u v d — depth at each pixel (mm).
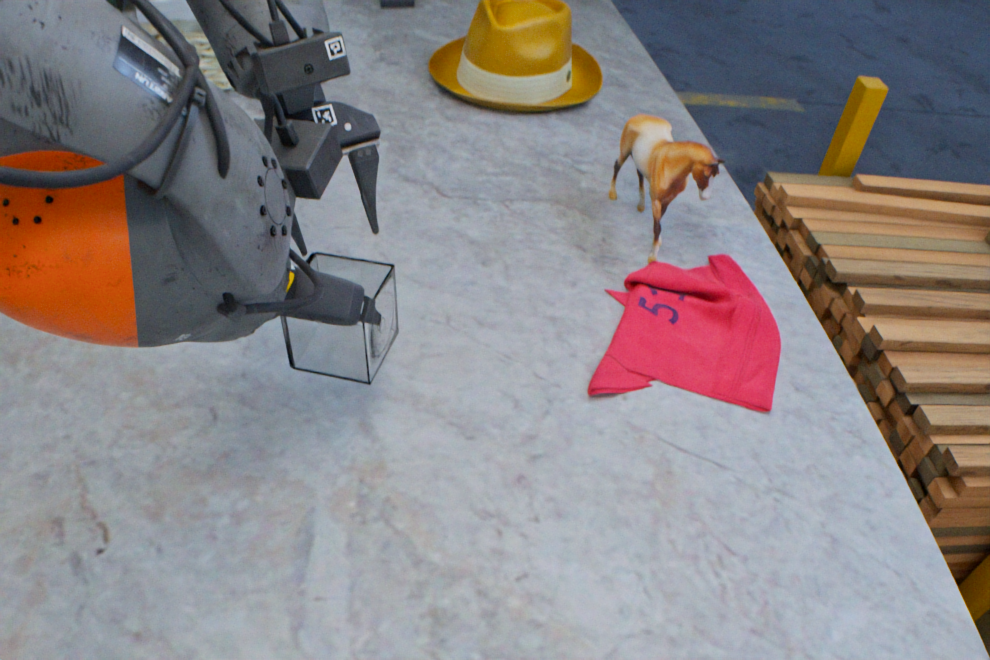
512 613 689
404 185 1004
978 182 2672
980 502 936
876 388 1040
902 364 1009
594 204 988
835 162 1235
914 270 1087
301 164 535
